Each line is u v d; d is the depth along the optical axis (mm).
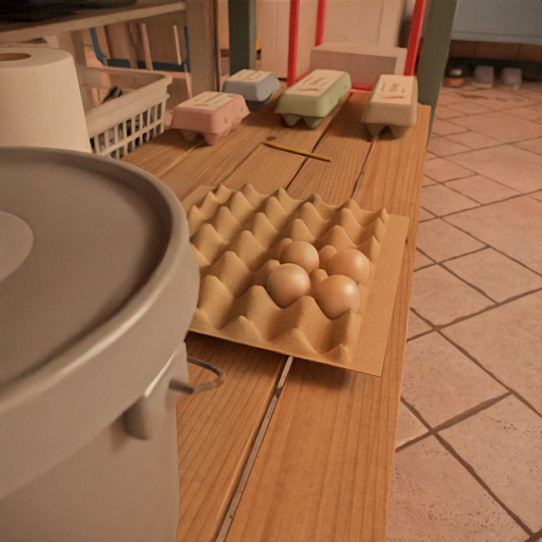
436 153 1539
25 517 157
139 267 188
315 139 954
